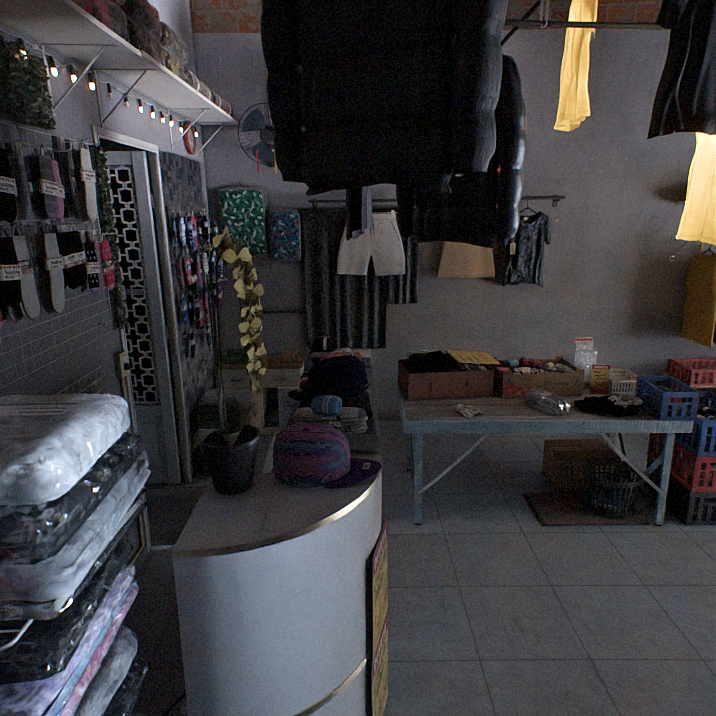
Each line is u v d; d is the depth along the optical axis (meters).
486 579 2.794
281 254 4.442
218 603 1.106
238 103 4.211
